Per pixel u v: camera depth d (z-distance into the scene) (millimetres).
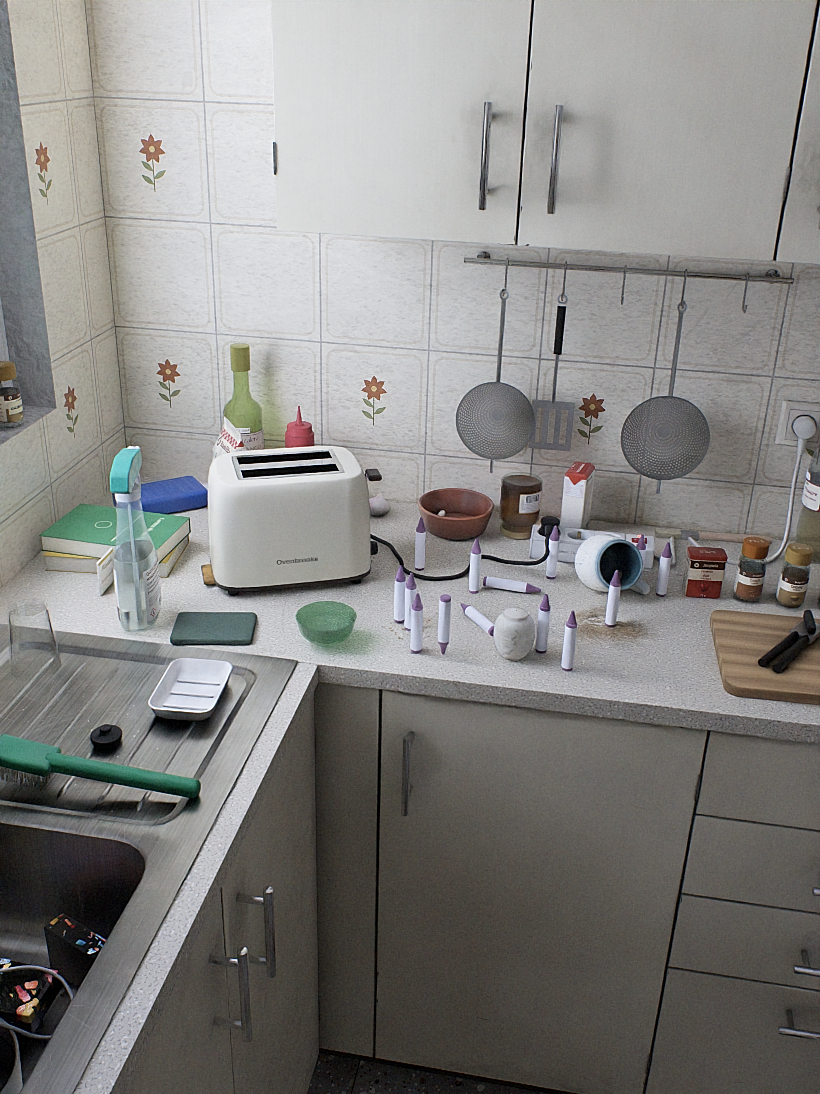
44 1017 1155
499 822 1593
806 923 1572
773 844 1524
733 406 1867
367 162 1483
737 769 1481
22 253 1713
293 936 1570
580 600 1716
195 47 1773
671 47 1357
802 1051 1679
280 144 1493
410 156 1469
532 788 1556
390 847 1651
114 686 1464
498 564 1823
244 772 1299
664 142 1405
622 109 1398
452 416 1966
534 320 1865
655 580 1787
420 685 1508
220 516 1635
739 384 1849
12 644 1487
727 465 1914
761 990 1641
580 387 1901
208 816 1221
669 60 1364
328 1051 1975
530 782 1553
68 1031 957
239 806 1242
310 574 1698
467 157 1457
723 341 1823
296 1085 1701
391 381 1958
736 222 1431
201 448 2085
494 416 1926
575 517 1897
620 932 1642
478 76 1411
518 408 1904
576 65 1385
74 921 1194
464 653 1561
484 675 1509
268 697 1439
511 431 1958
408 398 1967
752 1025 1674
